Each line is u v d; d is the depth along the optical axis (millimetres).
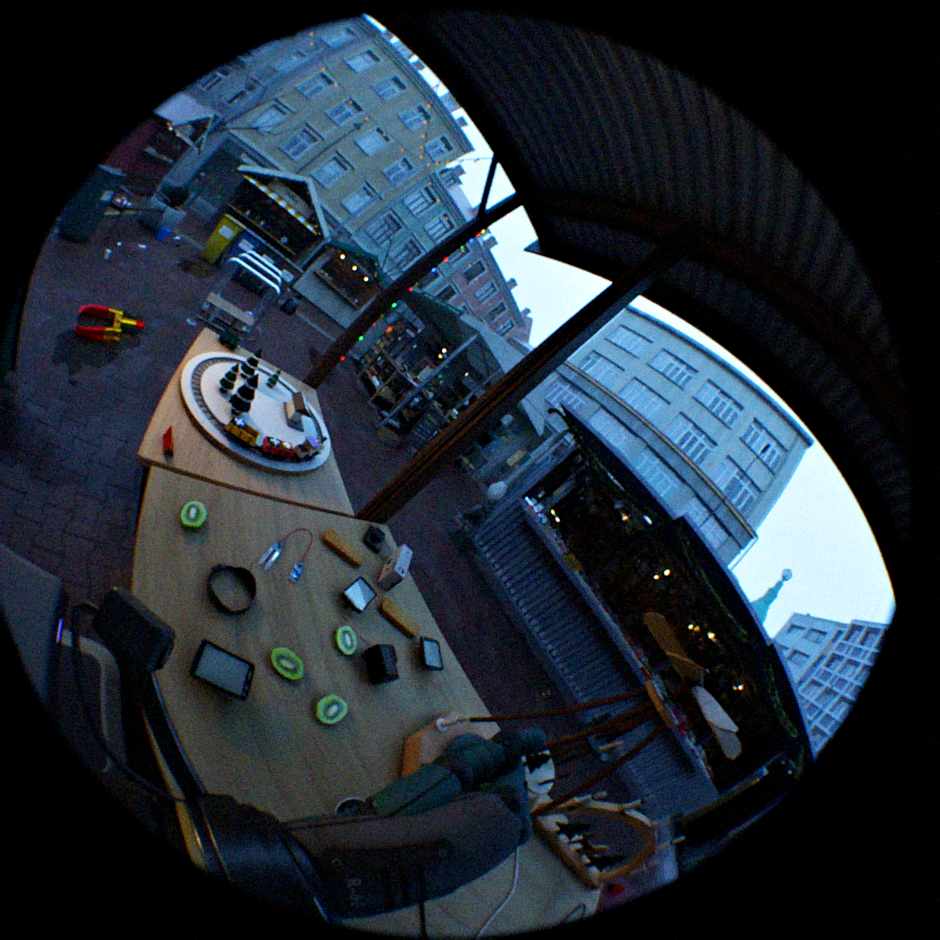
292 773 156
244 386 606
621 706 2166
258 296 3770
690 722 1845
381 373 6463
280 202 4108
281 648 285
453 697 452
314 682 289
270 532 427
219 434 544
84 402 528
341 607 441
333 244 6057
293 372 3007
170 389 468
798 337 337
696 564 1541
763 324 472
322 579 454
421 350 6183
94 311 583
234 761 122
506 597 3359
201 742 112
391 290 1096
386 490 722
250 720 179
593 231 917
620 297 533
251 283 3515
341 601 451
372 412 4531
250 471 593
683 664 166
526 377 615
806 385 399
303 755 187
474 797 50
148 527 225
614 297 539
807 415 394
